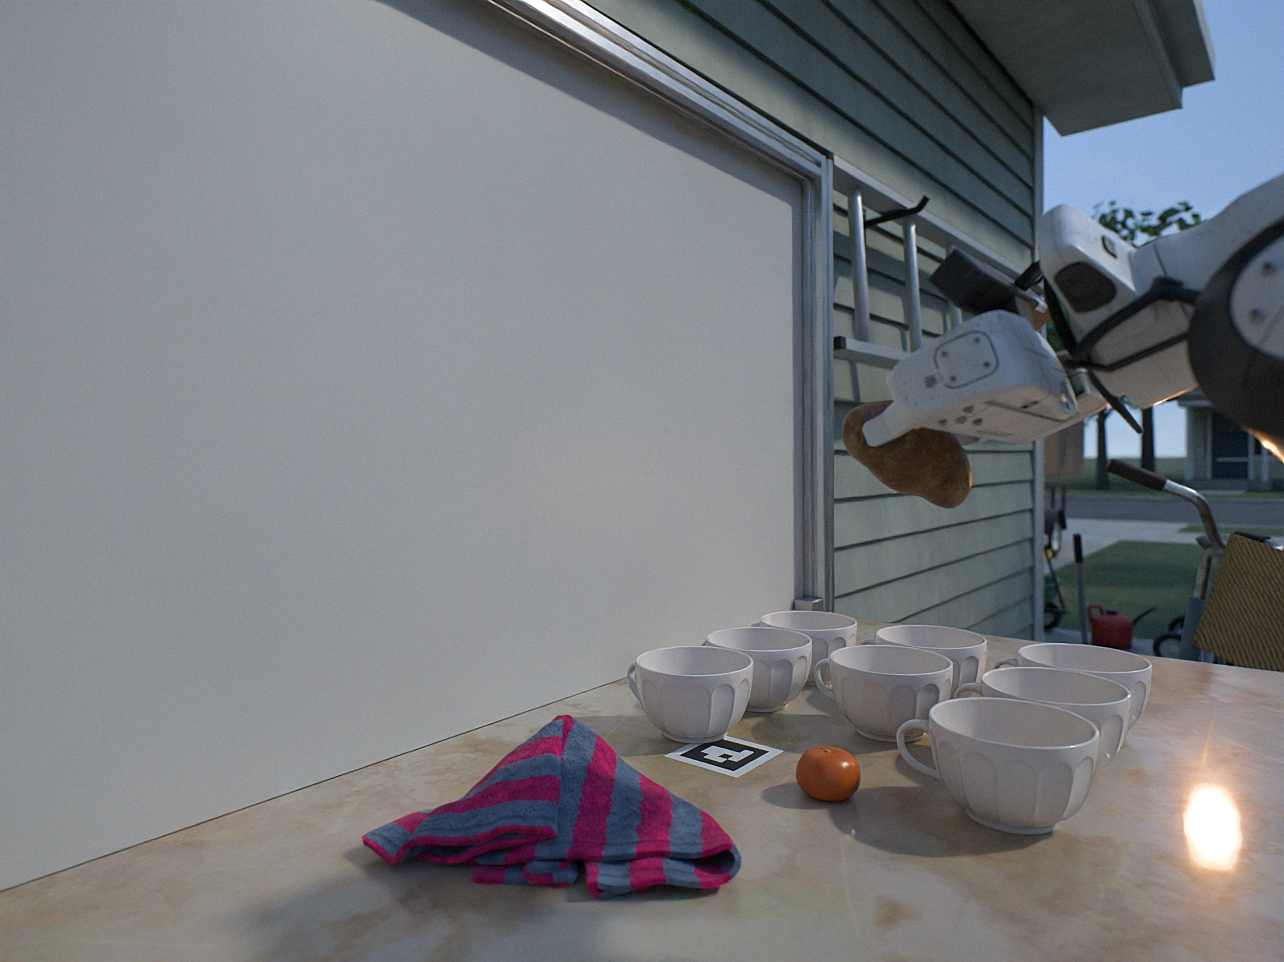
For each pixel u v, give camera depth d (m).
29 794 0.535
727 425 1.201
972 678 0.865
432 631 0.787
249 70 0.645
